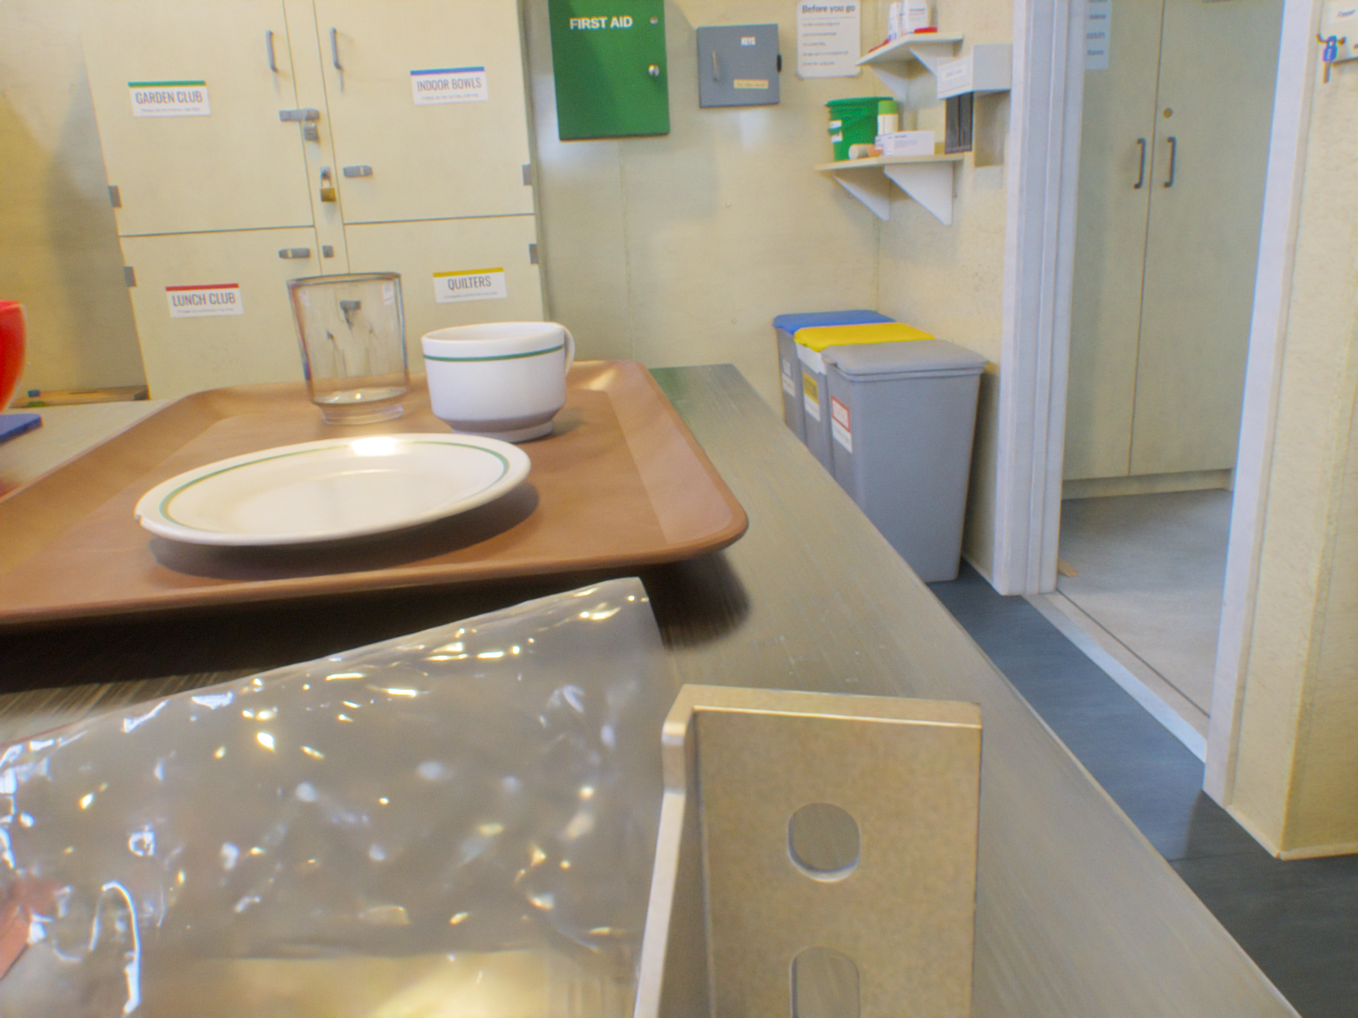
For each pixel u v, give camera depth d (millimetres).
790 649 328
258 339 3110
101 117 2906
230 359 3119
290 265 3059
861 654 322
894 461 2661
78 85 3282
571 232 3535
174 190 2975
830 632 339
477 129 2999
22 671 341
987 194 2613
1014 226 2425
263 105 2933
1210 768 1769
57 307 3462
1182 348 3256
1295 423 1511
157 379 3118
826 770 129
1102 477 3356
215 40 2877
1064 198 2399
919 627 340
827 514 460
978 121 2637
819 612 356
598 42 3237
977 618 2544
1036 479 2574
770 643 333
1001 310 2578
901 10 2930
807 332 3145
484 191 3048
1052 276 2435
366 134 2977
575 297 3596
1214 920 202
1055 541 2644
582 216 3523
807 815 242
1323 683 1536
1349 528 1469
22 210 3370
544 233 3528
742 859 136
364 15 2891
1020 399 2525
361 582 353
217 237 3020
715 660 323
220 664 339
